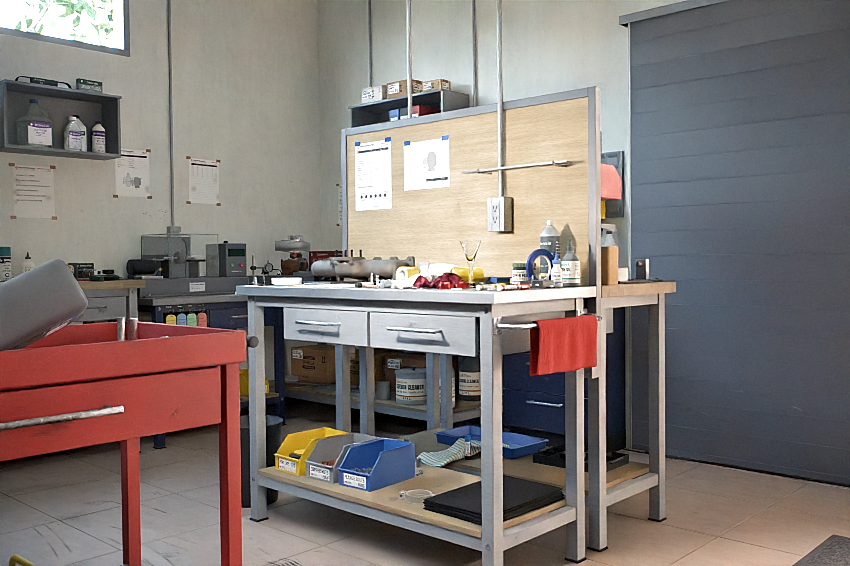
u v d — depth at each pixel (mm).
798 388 3666
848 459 3534
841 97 3515
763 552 2783
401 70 5371
